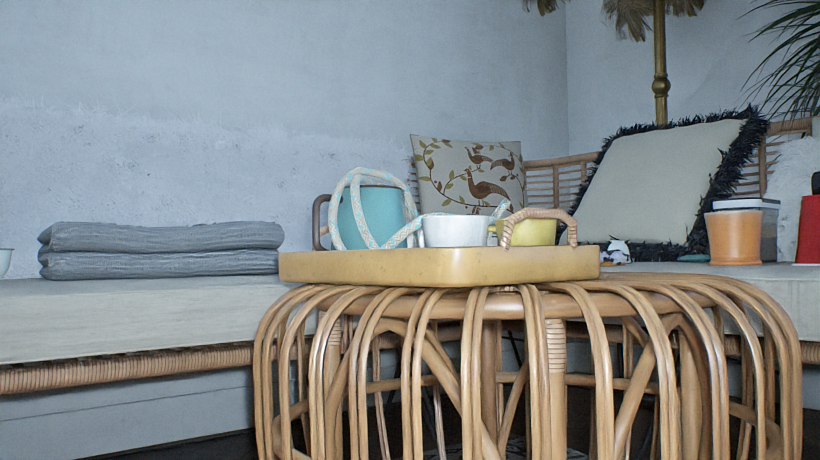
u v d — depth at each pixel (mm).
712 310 1102
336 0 2260
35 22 1745
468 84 2583
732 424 1953
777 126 1835
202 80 1987
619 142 2088
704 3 2388
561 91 2884
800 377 847
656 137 1964
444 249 717
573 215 2032
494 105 2657
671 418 656
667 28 2533
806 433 1850
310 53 2196
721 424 680
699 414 989
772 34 2233
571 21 2891
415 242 1009
